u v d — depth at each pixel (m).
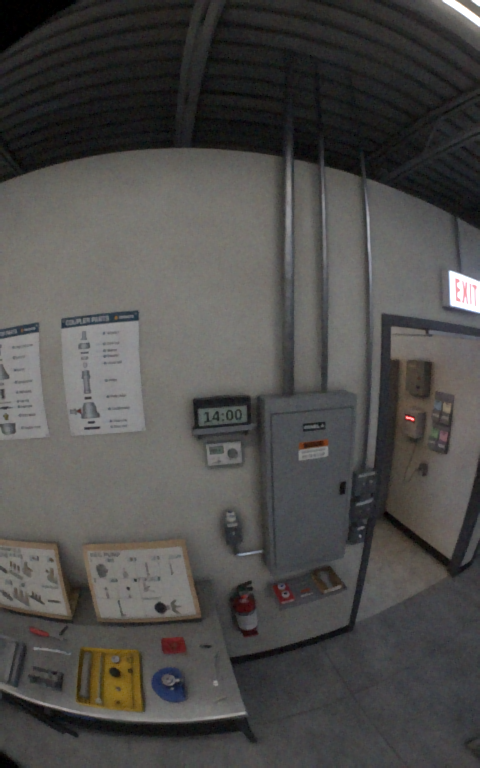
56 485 0.825
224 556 1.133
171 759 0.482
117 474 0.916
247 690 1.103
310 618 1.419
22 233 0.593
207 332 0.949
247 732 0.652
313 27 0.448
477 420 1.906
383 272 1.148
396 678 1.129
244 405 0.990
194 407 0.930
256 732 0.793
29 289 0.667
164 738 0.625
